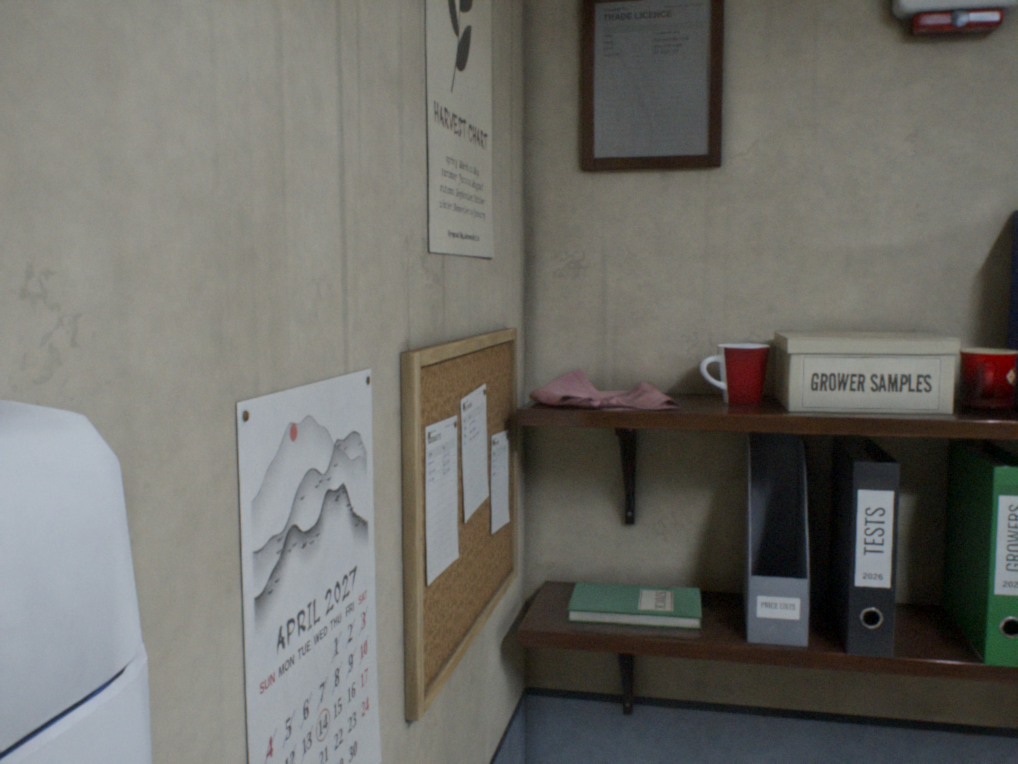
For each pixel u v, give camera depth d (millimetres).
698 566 1863
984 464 1519
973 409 1570
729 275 1797
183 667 684
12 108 508
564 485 1903
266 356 802
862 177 1732
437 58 1266
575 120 1828
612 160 1802
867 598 1528
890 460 1558
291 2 836
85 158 568
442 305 1316
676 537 1867
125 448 612
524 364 1892
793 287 1775
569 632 1645
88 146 570
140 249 624
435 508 1252
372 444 1055
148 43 628
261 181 787
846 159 1734
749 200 1776
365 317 1027
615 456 1876
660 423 1572
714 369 1820
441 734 1350
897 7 1649
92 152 574
